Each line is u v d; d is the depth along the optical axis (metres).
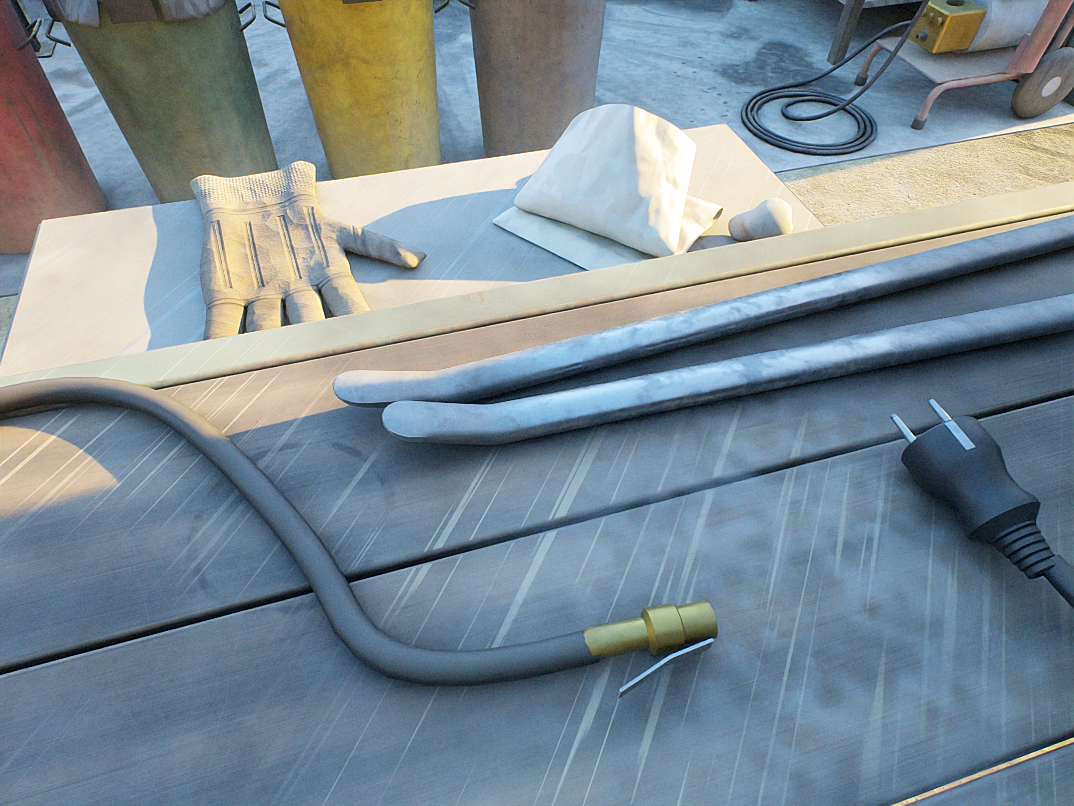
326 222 0.522
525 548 0.296
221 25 1.426
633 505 0.315
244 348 0.372
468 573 0.288
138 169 1.850
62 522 0.302
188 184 1.596
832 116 2.103
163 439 0.332
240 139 1.583
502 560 0.293
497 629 0.273
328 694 0.256
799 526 0.306
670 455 0.330
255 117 1.606
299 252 0.504
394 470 0.322
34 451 0.327
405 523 0.304
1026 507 0.277
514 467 0.324
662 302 0.404
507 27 1.567
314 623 0.273
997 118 2.104
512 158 0.611
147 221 0.541
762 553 0.297
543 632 0.272
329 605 0.265
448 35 2.458
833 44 2.313
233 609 0.280
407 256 0.497
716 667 0.264
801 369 0.352
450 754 0.243
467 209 0.558
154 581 0.284
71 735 0.246
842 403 0.354
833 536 0.303
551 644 0.255
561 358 0.354
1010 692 0.260
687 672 0.263
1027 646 0.272
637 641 0.256
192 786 0.236
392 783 0.237
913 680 0.262
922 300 0.408
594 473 0.323
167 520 0.303
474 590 0.283
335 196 0.568
